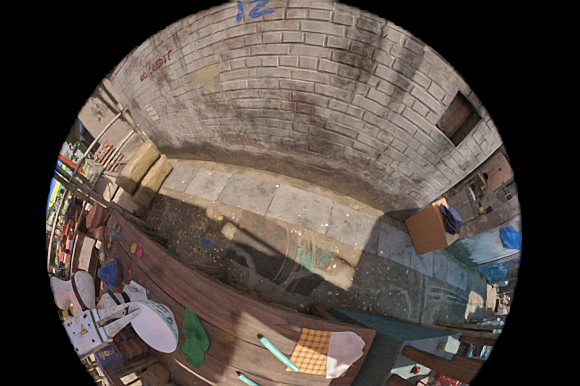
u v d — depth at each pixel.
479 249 0.671
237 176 1.519
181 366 0.829
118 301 0.240
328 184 1.402
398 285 1.144
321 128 0.823
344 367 0.336
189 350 0.351
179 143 1.319
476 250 0.737
